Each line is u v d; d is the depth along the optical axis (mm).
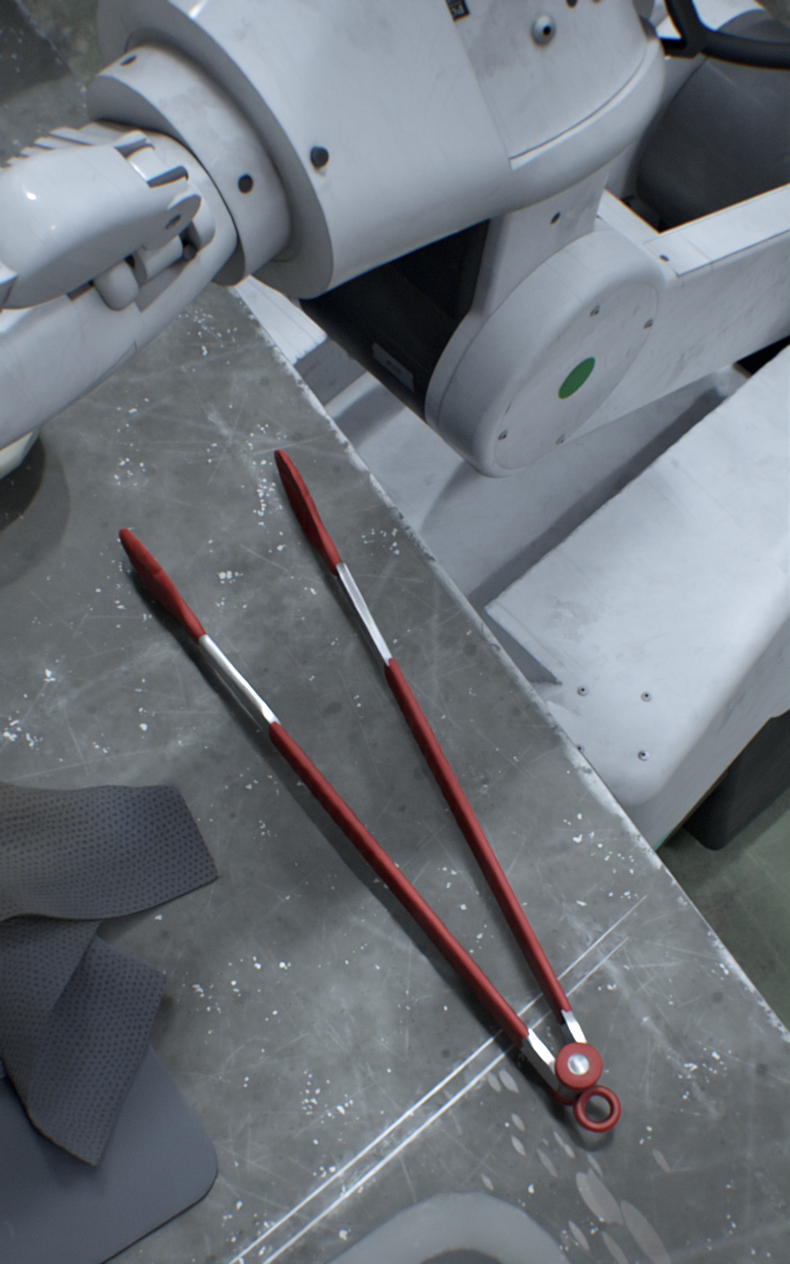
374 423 1441
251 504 775
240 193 428
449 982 700
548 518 1412
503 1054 690
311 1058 689
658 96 475
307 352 1373
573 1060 660
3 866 701
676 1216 669
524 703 743
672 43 487
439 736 737
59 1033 684
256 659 748
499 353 1092
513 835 722
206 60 422
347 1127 680
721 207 1377
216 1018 694
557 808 726
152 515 772
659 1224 668
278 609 757
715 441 1348
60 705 740
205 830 721
